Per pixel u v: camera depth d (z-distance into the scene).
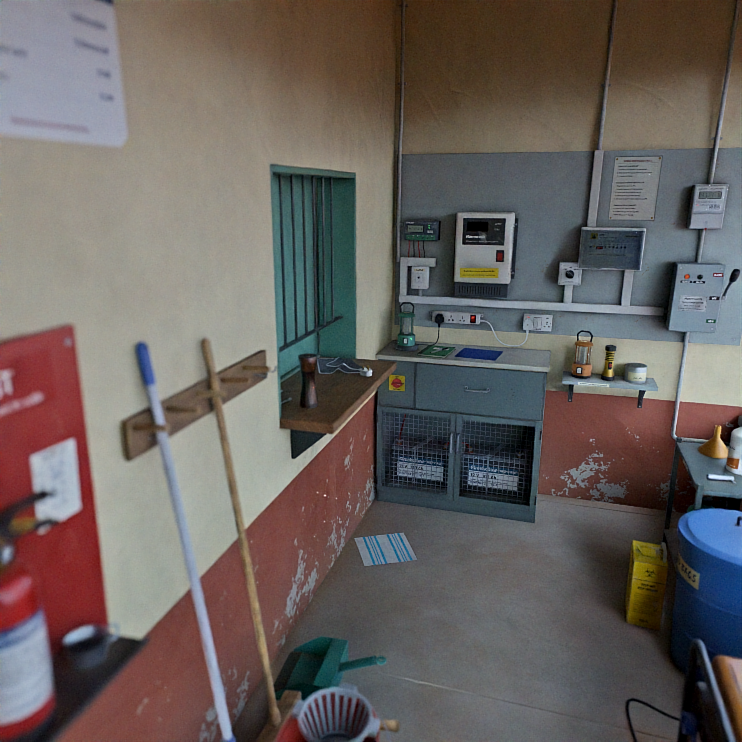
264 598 2.255
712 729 1.710
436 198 3.416
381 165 3.221
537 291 3.394
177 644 1.726
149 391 1.460
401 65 3.292
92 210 1.282
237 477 1.977
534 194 3.275
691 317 3.114
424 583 2.849
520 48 3.141
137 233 1.420
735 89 2.946
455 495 3.439
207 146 1.665
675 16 2.938
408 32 3.264
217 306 1.776
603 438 3.516
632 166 3.120
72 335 1.228
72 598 1.291
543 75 3.143
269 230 2.052
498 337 3.533
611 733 2.083
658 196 3.123
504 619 2.616
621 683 2.291
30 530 1.058
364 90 2.866
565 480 3.637
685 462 2.811
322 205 2.680
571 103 3.140
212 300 1.748
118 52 1.318
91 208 1.279
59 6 1.165
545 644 2.477
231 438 1.918
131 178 1.387
